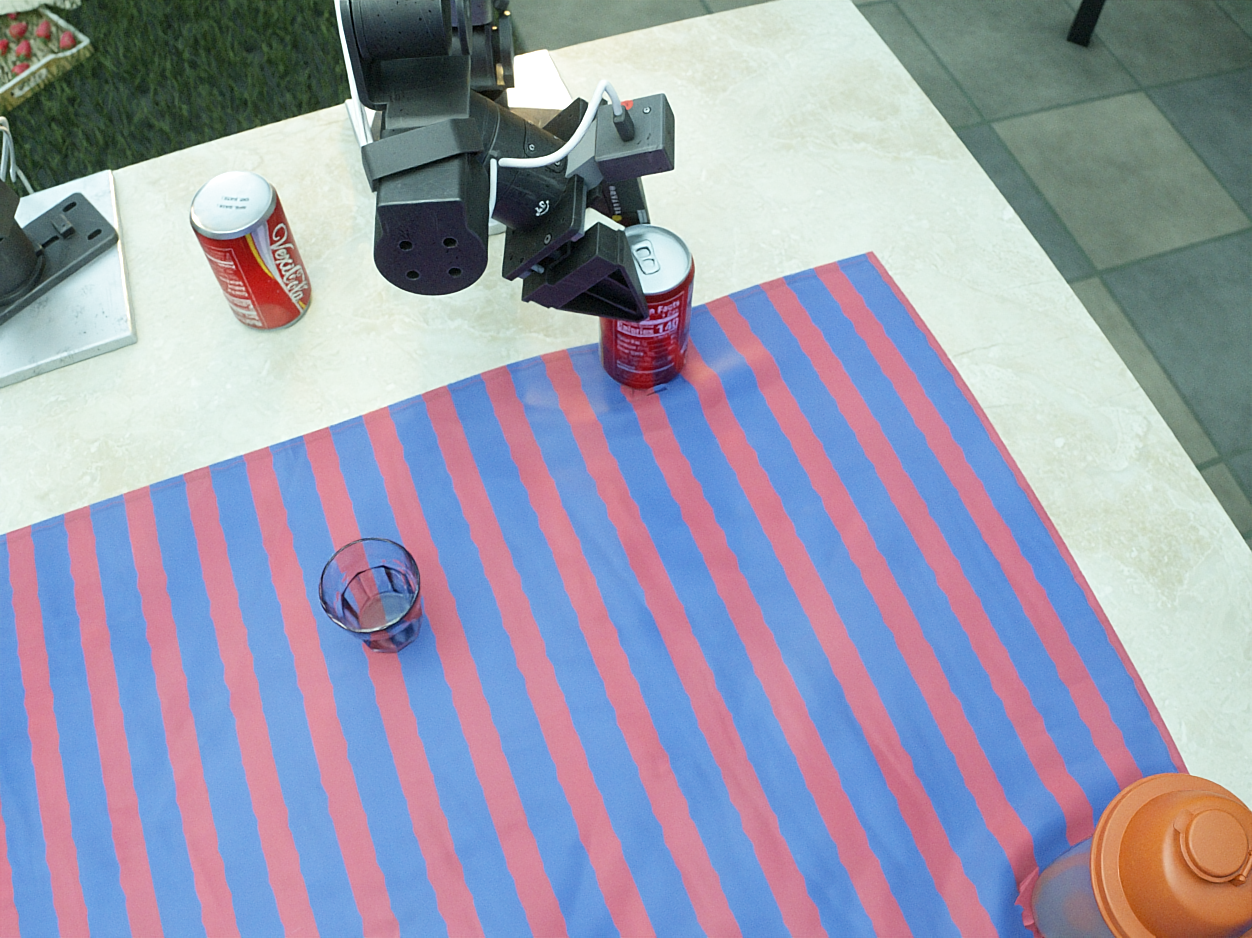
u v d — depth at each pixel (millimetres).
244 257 727
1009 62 2317
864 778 651
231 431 763
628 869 620
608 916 606
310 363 794
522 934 599
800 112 948
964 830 636
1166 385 1880
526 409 779
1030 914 604
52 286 806
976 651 695
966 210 895
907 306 838
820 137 933
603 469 756
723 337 817
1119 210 2097
